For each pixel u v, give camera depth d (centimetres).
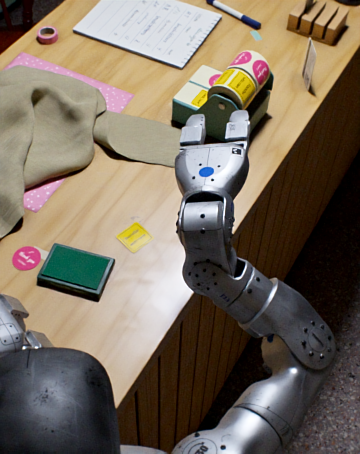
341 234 219.3
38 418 43.4
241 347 178.9
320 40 132.9
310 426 179.3
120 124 116.8
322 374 71.2
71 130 113.6
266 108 118.5
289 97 123.1
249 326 71.0
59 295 96.0
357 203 227.6
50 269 96.9
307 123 119.2
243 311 70.7
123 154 112.1
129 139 114.8
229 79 107.3
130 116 118.5
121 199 107.2
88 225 103.9
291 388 67.9
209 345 134.8
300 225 181.2
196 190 70.7
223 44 132.3
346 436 177.8
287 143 115.8
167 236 102.9
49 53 129.4
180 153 77.7
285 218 152.1
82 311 94.4
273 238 148.9
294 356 70.4
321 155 160.0
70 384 45.9
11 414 43.7
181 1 140.9
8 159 106.1
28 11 209.2
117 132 115.5
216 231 67.2
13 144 109.6
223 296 70.2
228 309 71.3
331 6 134.1
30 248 100.9
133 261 99.9
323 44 133.0
